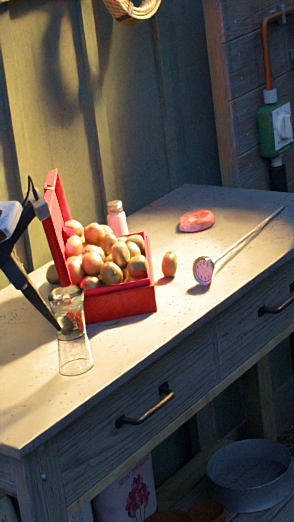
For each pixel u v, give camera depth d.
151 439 2.258
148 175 3.100
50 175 2.566
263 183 3.288
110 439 2.157
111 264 2.343
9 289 2.648
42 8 2.733
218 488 2.956
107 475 2.159
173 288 2.467
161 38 3.073
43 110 2.764
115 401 2.160
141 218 2.961
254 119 3.228
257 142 3.248
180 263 2.601
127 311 2.361
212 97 3.306
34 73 2.730
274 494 2.926
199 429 3.259
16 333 2.392
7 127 2.673
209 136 3.308
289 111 3.249
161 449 3.239
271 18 3.185
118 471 2.183
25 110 2.716
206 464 3.194
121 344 2.242
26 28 2.697
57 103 2.800
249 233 2.642
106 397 2.139
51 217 2.304
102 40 2.912
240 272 2.482
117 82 2.971
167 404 2.290
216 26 3.129
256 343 2.531
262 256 2.547
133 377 2.198
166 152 3.155
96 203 2.942
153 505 2.925
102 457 2.142
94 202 2.936
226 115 3.193
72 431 2.070
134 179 3.055
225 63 3.105
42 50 2.745
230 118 3.148
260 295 2.529
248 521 2.890
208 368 2.393
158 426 2.272
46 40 2.753
